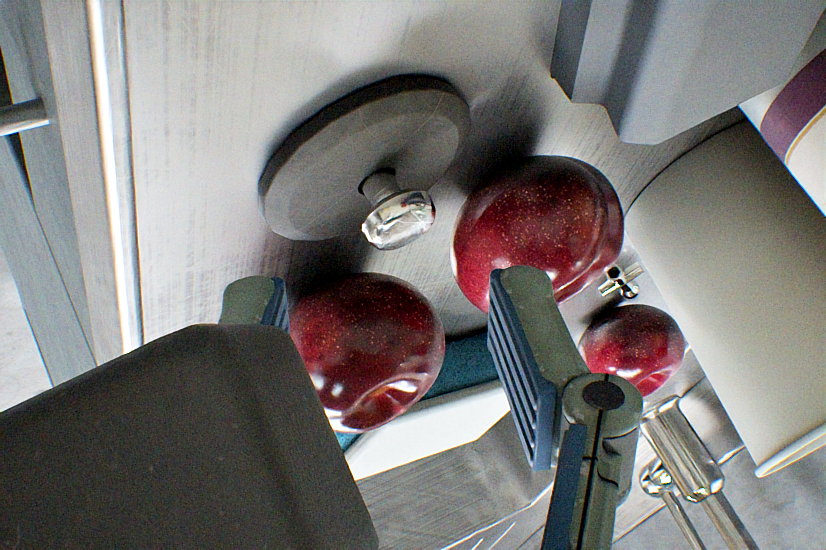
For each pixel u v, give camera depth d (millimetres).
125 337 295
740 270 379
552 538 157
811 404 357
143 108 216
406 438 434
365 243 327
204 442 67
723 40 242
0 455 68
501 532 1170
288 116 245
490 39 260
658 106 261
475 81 274
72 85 223
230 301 212
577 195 299
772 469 416
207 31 205
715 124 390
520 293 210
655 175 406
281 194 261
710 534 1010
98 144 218
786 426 365
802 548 891
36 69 368
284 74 230
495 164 325
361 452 421
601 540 164
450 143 279
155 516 67
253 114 237
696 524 1027
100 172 227
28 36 359
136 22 193
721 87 266
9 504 68
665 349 521
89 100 209
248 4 204
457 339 457
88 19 184
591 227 300
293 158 251
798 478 867
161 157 234
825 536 859
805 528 879
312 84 239
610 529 167
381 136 257
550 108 310
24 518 68
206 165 246
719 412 910
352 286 317
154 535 66
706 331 393
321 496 74
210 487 66
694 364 836
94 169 234
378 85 250
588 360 532
